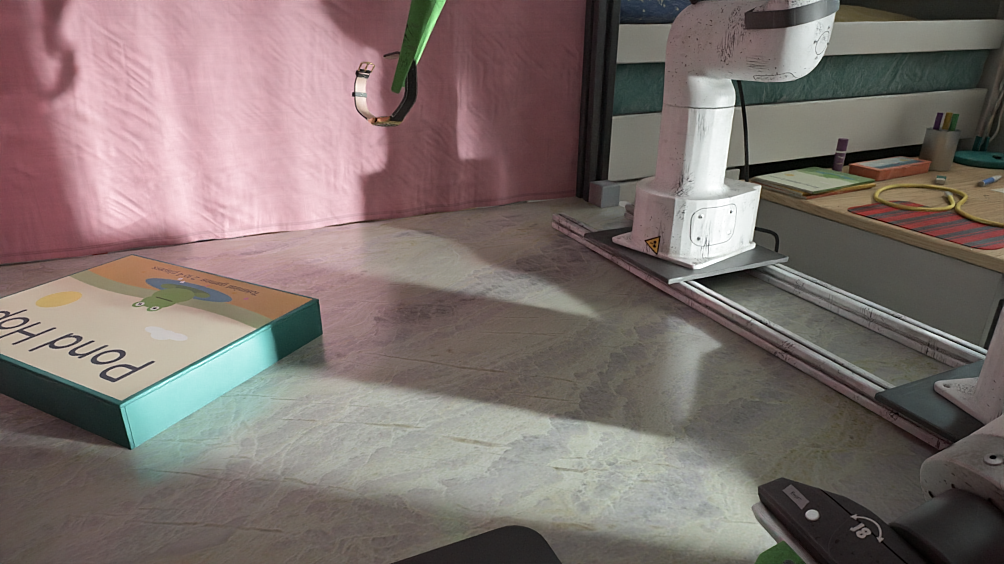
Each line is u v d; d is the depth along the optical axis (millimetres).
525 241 907
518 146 1062
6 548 388
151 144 841
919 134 1680
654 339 634
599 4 978
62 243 839
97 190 835
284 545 389
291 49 864
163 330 566
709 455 468
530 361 594
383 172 979
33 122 781
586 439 485
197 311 602
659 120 1319
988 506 244
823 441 484
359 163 965
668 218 750
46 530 401
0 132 775
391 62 923
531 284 763
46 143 793
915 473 451
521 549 381
